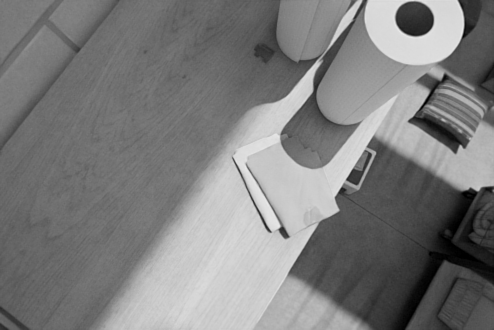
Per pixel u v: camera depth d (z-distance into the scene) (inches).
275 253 18.92
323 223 85.86
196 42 21.12
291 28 17.66
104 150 20.03
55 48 20.34
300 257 84.53
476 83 91.61
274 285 18.63
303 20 16.22
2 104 19.30
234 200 19.44
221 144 20.00
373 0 11.75
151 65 20.89
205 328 18.30
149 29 21.30
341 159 19.77
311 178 19.17
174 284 18.70
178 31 21.26
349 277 83.59
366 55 12.30
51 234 19.24
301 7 15.44
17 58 18.44
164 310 18.48
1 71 18.06
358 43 12.47
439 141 89.05
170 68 20.85
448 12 11.64
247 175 19.23
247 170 19.28
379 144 89.11
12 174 19.85
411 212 86.05
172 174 19.74
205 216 19.31
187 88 20.61
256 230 19.14
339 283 83.38
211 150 19.95
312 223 18.42
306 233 19.08
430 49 11.42
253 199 19.09
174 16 21.43
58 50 20.63
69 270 18.90
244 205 19.39
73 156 19.99
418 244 84.71
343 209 86.39
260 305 18.47
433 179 87.39
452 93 84.92
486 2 95.60
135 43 21.15
